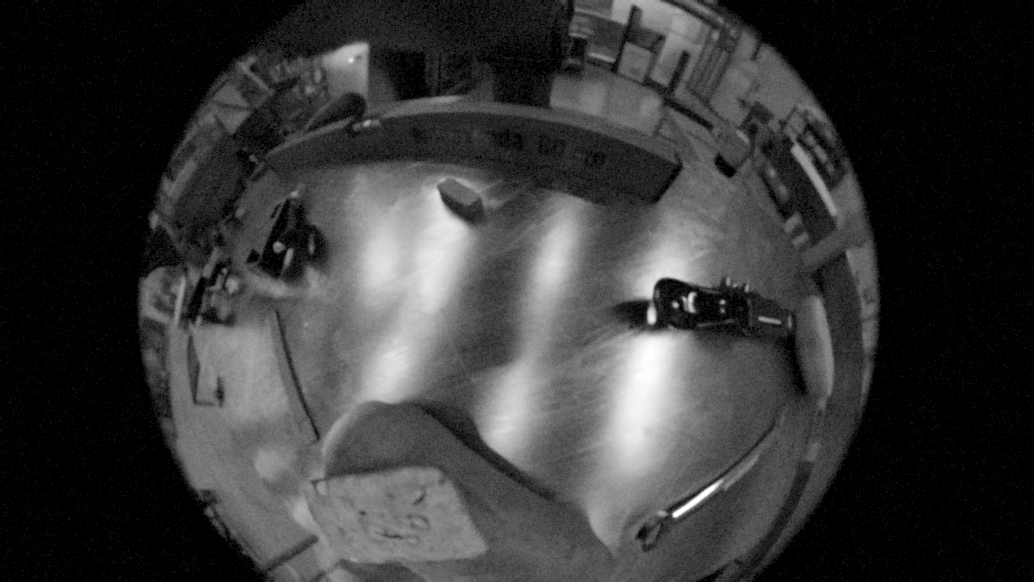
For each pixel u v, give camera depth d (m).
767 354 0.118
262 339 0.123
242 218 0.178
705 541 0.062
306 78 0.491
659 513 0.082
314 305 0.134
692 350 0.124
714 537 0.060
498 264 0.142
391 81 0.783
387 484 0.050
